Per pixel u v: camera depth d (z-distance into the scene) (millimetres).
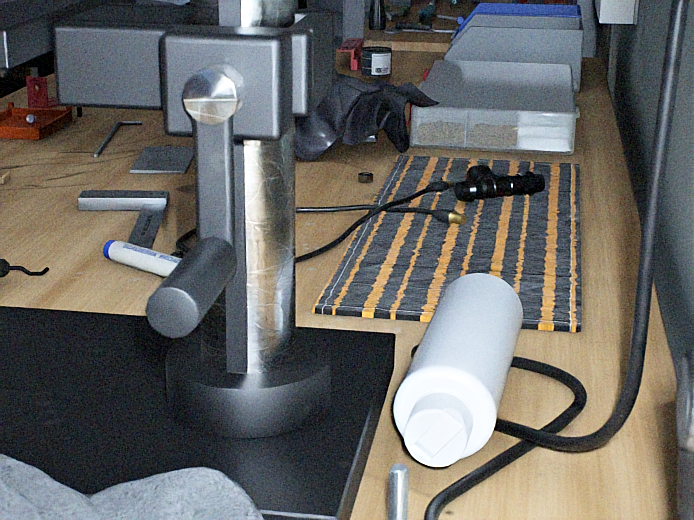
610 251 919
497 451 619
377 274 852
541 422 650
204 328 576
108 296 819
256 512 491
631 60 1458
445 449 570
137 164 1131
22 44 492
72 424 576
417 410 572
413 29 2053
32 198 1034
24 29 493
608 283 853
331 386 619
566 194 1047
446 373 585
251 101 489
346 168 1137
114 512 483
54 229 954
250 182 543
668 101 496
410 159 1154
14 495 442
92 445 557
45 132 1238
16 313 707
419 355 616
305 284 845
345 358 652
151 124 1299
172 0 3721
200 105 476
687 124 895
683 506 392
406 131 1183
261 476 532
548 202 1024
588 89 1504
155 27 513
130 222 973
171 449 554
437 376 585
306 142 1183
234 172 539
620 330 772
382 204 1013
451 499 568
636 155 1310
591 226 977
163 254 852
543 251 903
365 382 624
